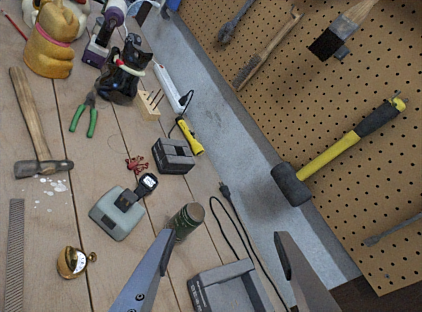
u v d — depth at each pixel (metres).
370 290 0.541
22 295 0.366
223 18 0.897
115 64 0.759
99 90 0.762
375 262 0.525
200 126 0.957
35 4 0.767
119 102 0.795
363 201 0.550
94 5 1.188
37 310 0.373
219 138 0.885
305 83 0.666
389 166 0.524
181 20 1.104
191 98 0.922
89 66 0.847
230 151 0.846
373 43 0.566
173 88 1.030
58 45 0.659
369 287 0.543
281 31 0.704
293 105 0.683
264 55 0.735
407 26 0.526
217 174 0.857
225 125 0.872
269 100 0.736
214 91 0.924
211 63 0.949
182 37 1.087
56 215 0.476
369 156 0.551
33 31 0.655
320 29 0.652
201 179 0.791
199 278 0.506
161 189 0.669
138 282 0.111
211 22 0.937
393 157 0.521
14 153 0.508
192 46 1.035
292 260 0.125
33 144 0.545
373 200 0.538
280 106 0.709
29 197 0.470
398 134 0.519
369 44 0.572
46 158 0.516
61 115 0.641
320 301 0.100
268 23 0.764
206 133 0.932
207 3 0.963
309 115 0.650
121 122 0.753
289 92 0.695
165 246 0.138
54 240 0.447
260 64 0.746
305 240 0.649
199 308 0.493
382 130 0.539
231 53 0.855
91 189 0.553
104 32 0.809
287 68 0.706
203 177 0.803
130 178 0.634
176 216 0.556
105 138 0.675
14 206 0.441
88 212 0.515
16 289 0.367
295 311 0.644
